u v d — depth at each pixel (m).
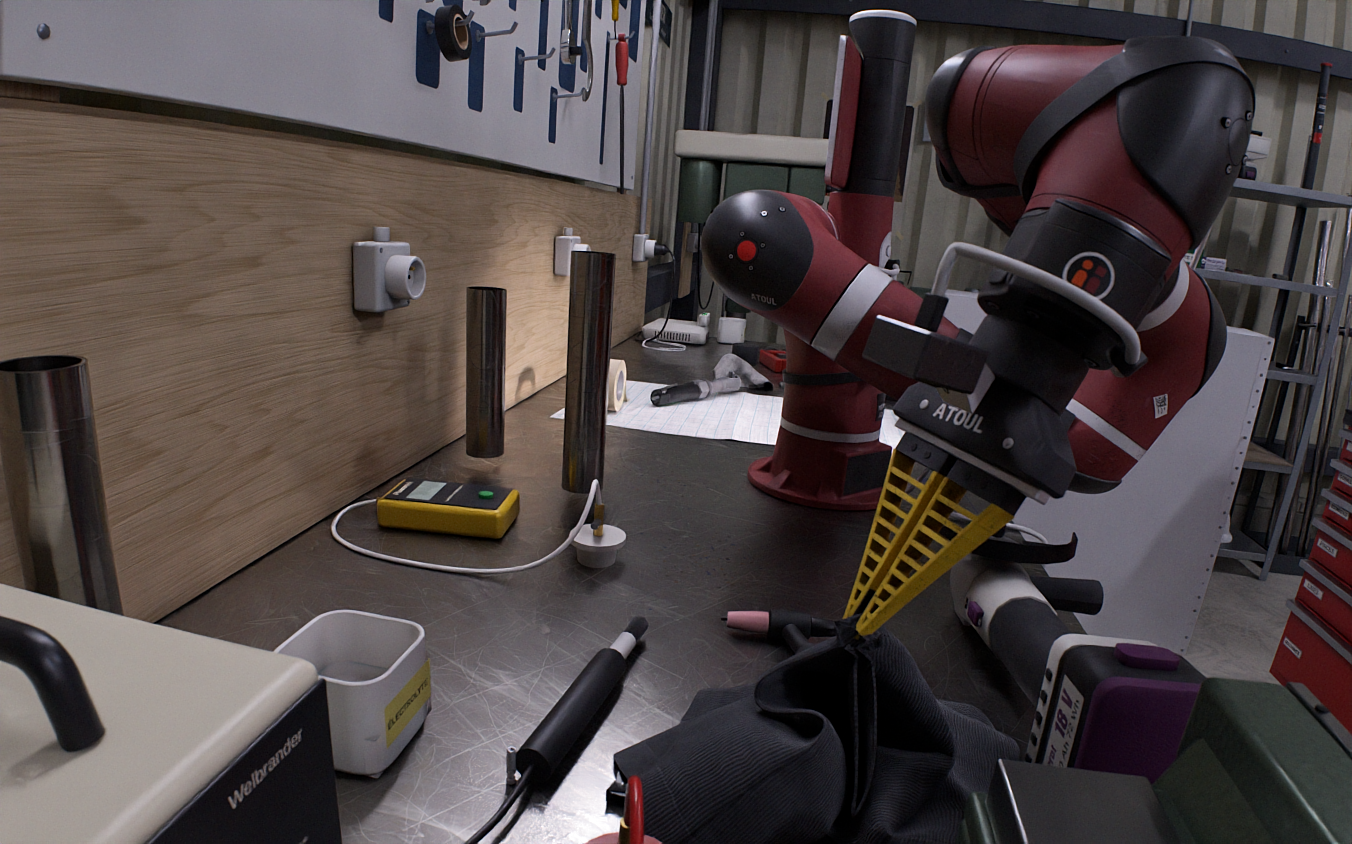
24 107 0.429
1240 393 2.234
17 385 0.369
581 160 1.528
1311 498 3.190
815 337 0.814
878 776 0.434
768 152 2.520
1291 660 1.950
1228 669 2.382
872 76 0.903
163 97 0.519
